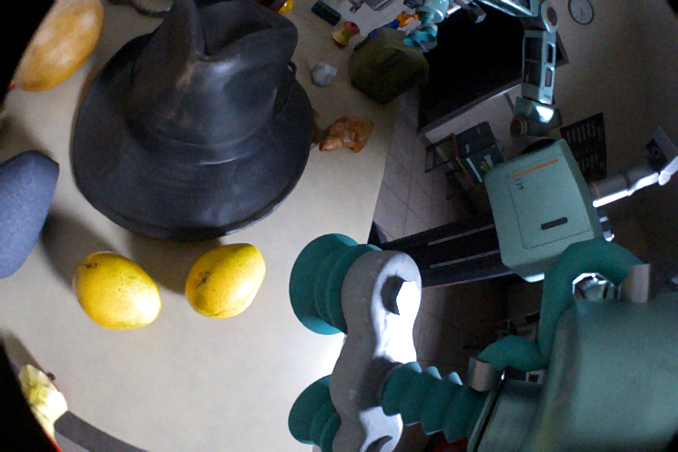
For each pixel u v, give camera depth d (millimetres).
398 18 449
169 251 161
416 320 1624
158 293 121
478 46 8063
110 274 85
